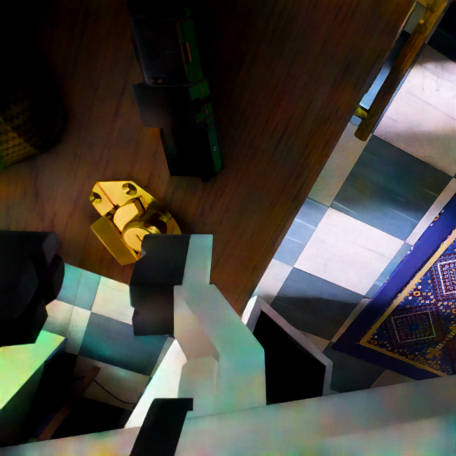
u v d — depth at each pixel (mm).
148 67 156
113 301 1408
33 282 72
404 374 1639
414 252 1318
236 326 71
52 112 181
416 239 1297
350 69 184
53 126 184
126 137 198
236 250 235
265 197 217
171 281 76
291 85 187
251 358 67
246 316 1303
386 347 1555
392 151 1138
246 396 61
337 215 1243
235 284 248
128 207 209
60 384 1635
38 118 180
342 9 171
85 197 215
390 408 60
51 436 1341
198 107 183
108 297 1398
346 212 1239
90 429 1753
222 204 219
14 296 66
